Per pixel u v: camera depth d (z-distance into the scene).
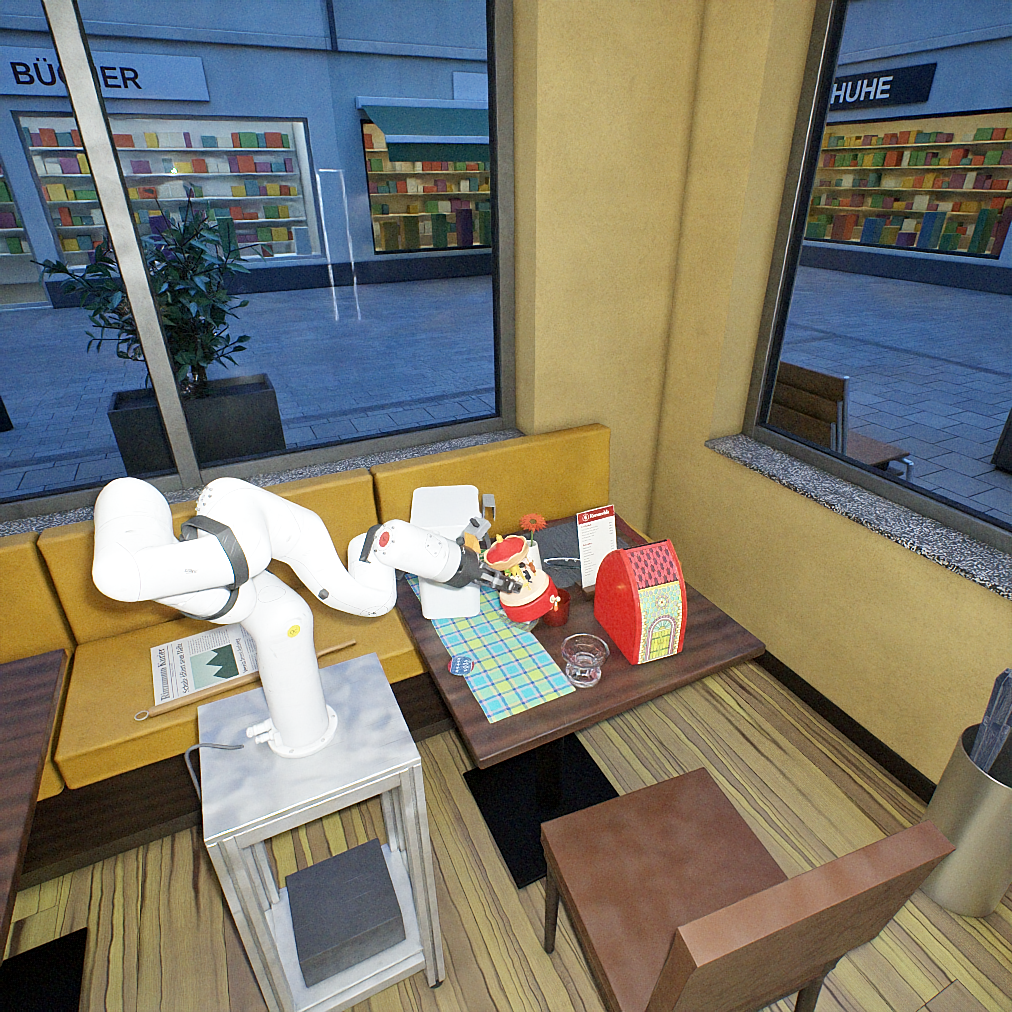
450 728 2.125
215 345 3.711
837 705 2.101
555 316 2.216
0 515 1.861
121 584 0.722
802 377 2.428
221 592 0.900
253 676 1.694
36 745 1.162
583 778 1.939
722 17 1.932
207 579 0.768
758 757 2.018
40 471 4.031
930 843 0.862
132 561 0.716
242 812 1.009
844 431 2.374
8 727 1.201
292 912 1.367
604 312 2.299
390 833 1.558
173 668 1.738
